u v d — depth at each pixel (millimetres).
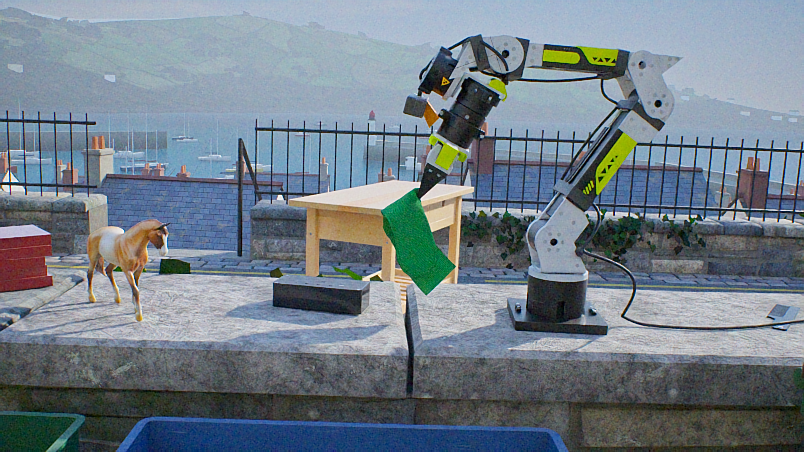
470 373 1059
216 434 1004
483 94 1118
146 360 1043
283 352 1046
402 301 3260
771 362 1071
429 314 1232
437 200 3250
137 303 1118
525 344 1092
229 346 1048
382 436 1010
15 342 1035
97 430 1083
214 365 1047
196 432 1003
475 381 1061
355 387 1057
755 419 1098
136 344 1042
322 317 1192
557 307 1192
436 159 1141
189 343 1048
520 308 1213
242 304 1241
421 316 1219
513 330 1160
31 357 1038
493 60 1115
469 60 1113
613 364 1062
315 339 1081
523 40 1116
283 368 1050
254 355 1046
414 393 1063
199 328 1109
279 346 1053
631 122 1148
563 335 1144
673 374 1066
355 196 3139
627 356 1068
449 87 1126
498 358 1057
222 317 1165
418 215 1193
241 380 1051
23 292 1268
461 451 1016
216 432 1003
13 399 1068
